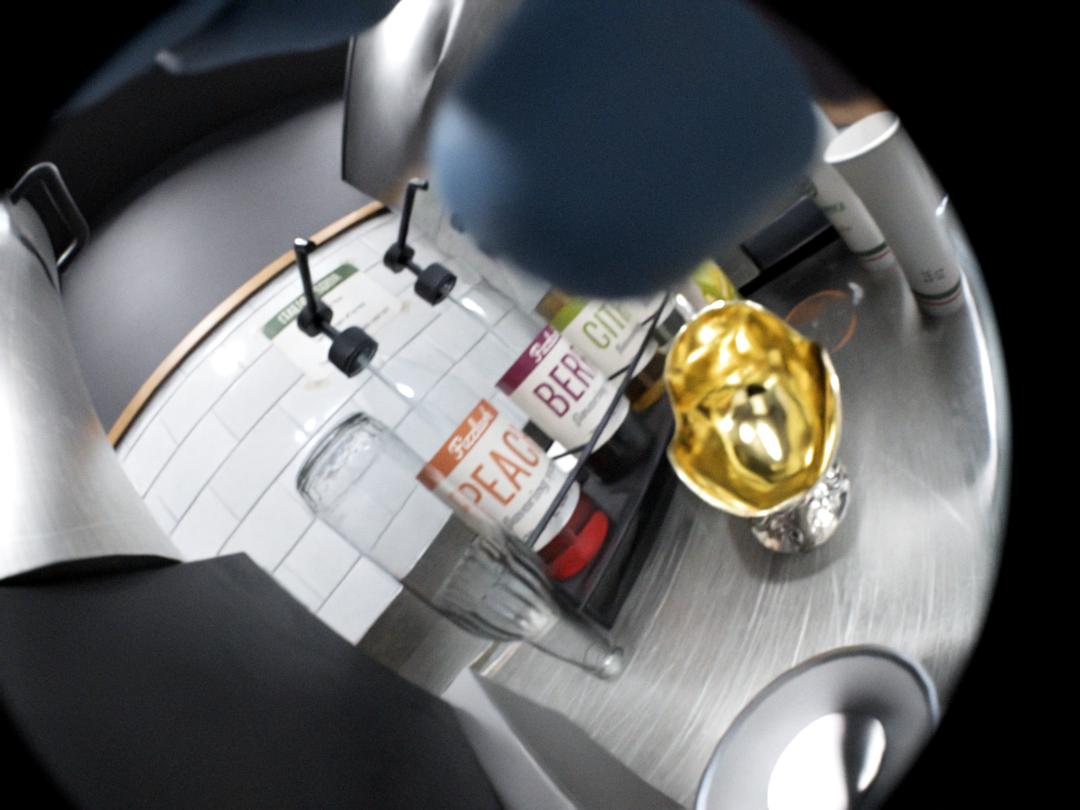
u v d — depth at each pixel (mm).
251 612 89
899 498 57
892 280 71
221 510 448
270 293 548
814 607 83
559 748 99
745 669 97
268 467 491
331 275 596
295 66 541
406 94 317
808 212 157
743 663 100
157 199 469
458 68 247
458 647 371
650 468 242
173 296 471
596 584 203
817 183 89
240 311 521
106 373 388
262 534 465
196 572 78
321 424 534
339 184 657
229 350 502
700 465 142
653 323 286
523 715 126
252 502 470
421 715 108
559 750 97
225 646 61
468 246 573
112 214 395
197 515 430
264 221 572
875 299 94
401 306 627
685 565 186
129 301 424
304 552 482
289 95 684
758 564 132
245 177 577
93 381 370
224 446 471
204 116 463
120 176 347
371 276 623
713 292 205
